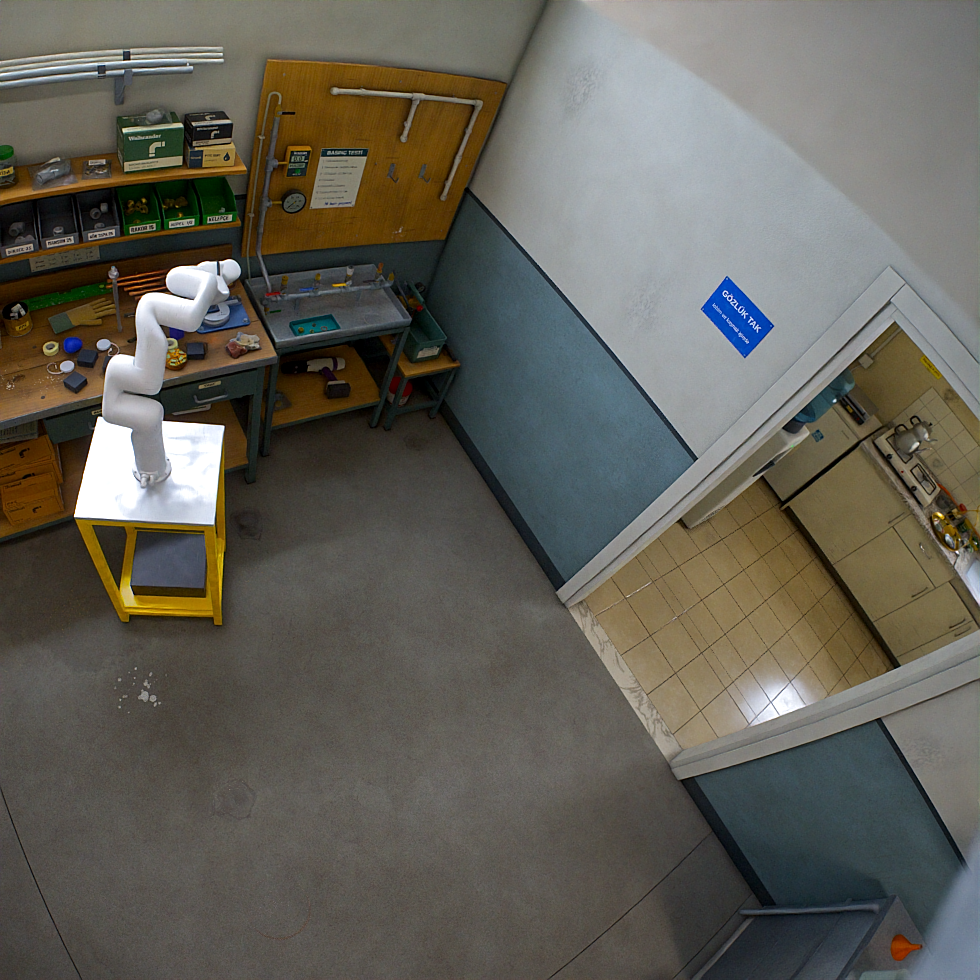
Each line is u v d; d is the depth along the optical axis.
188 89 1.608
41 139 1.437
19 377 1.681
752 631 3.478
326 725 2.340
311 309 2.525
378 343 3.407
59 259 1.831
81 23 1.215
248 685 2.308
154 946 1.634
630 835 2.519
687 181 1.835
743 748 2.361
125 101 1.513
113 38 1.315
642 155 1.932
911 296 1.393
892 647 3.727
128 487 1.652
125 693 2.092
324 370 2.985
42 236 1.612
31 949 1.440
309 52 1.727
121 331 1.936
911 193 0.276
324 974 1.796
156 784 1.960
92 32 1.259
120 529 2.435
